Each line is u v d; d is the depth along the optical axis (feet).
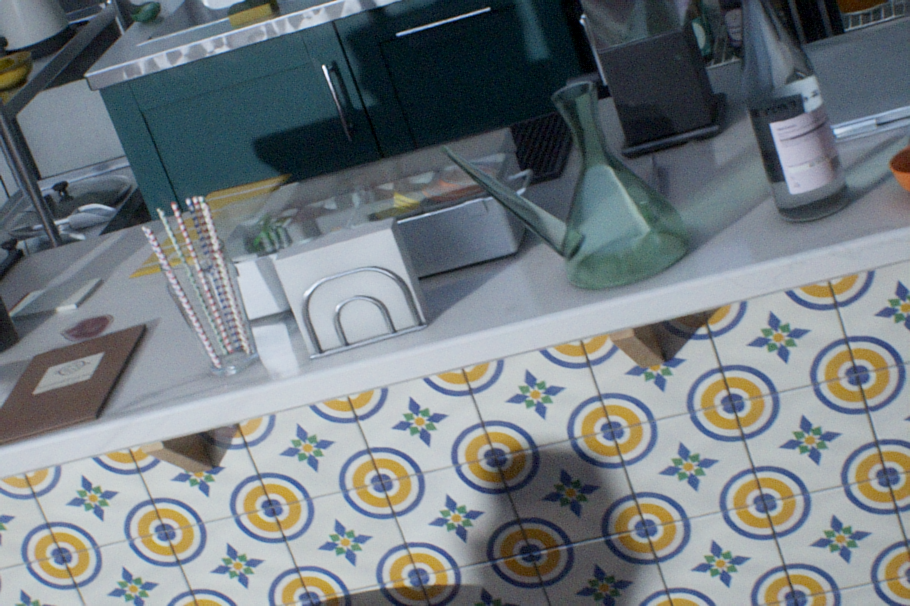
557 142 9.918
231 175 15.210
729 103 9.640
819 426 8.644
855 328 8.445
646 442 8.801
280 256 8.425
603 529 8.998
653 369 8.661
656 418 8.749
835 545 8.852
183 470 9.215
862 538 8.818
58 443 8.696
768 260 7.900
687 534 8.943
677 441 8.776
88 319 9.888
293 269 8.400
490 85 14.622
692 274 8.018
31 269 10.917
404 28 14.529
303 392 8.416
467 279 8.746
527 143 10.010
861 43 9.601
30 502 9.411
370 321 8.454
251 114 14.995
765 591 8.994
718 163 8.993
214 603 9.471
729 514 8.872
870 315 8.413
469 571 9.191
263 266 8.997
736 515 8.869
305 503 9.184
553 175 9.489
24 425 8.854
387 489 9.089
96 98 17.213
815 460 8.708
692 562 8.994
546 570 9.123
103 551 9.454
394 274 8.366
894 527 8.773
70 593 9.573
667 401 8.709
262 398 8.457
